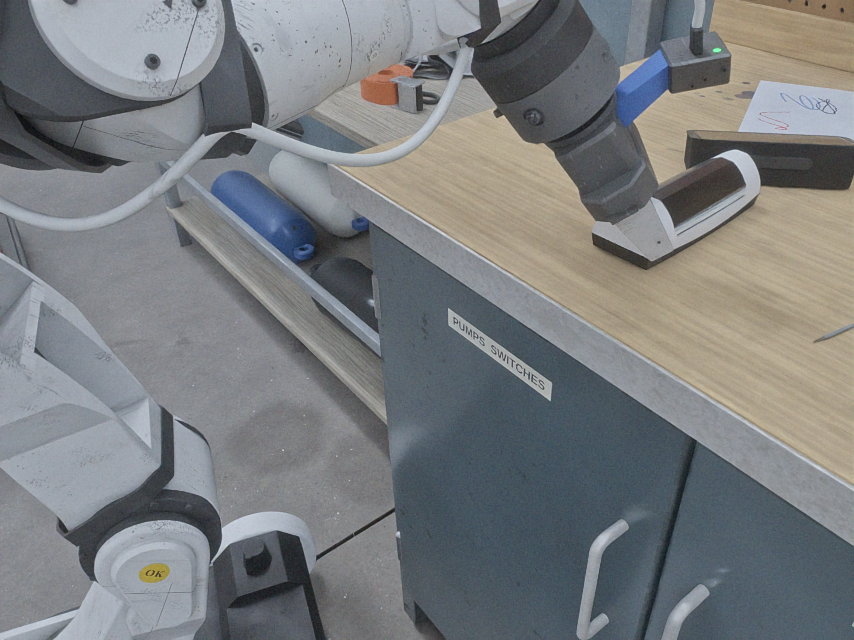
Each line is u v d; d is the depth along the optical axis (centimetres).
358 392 163.6
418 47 43.6
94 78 29.5
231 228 224.9
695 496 56.4
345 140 228.2
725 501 54.0
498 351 71.0
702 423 50.8
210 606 118.8
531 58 49.0
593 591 67.1
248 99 34.8
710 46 52.4
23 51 28.6
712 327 55.6
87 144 37.2
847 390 49.6
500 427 76.5
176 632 85.8
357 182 77.9
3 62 28.2
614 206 55.0
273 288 197.6
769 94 94.0
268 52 36.4
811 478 45.2
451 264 69.1
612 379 56.7
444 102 44.0
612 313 57.4
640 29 121.6
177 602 78.2
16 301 70.6
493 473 81.7
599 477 65.6
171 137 34.3
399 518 112.2
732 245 64.9
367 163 40.0
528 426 71.9
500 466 79.8
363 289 168.7
